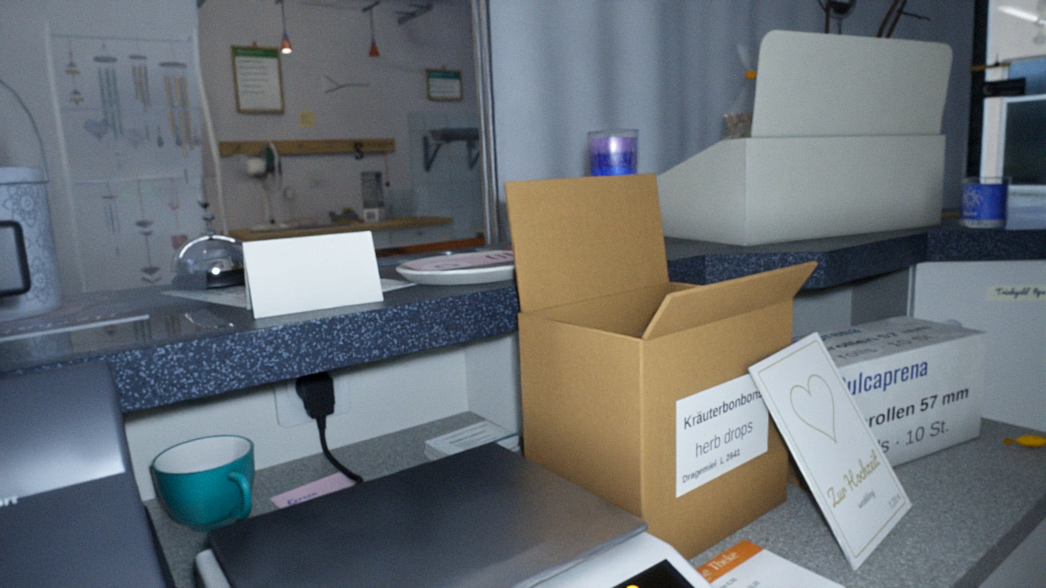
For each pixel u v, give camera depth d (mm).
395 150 3783
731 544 528
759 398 542
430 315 541
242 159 3265
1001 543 514
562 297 574
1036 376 908
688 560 507
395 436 784
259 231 3062
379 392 784
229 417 686
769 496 571
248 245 507
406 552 402
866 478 537
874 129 852
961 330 688
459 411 853
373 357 516
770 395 516
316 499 474
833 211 839
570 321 582
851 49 798
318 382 705
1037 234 835
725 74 1418
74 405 315
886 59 827
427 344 543
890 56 828
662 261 653
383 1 3655
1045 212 1052
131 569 256
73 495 289
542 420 543
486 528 426
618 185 619
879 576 474
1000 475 611
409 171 3870
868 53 811
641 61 1261
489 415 818
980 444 680
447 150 3990
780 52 756
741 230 793
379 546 410
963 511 554
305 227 3128
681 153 1367
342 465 695
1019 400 918
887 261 799
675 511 490
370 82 3668
